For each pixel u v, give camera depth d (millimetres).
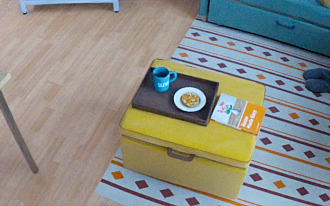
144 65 2527
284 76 2467
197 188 1810
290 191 1873
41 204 1815
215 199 1853
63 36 2752
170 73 1726
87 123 2186
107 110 2256
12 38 2755
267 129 2158
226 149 1551
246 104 1699
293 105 2288
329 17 2311
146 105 1698
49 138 2106
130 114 1677
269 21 2552
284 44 2705
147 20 2881
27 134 2122
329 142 2087
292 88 2390
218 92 1770
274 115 2232
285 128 2163
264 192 1875
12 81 2425
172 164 1716
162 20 2882
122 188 1893
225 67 2515
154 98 1728
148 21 2872
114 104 2289
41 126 2165
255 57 2592
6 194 1842
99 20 2886
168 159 1695
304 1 2361
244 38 2737
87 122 2191
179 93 1729
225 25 2843
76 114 2232
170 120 1653
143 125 1634
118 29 2802
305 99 2324
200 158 1624
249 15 2586
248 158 1531
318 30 2425
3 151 2032
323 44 2488
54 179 1922
